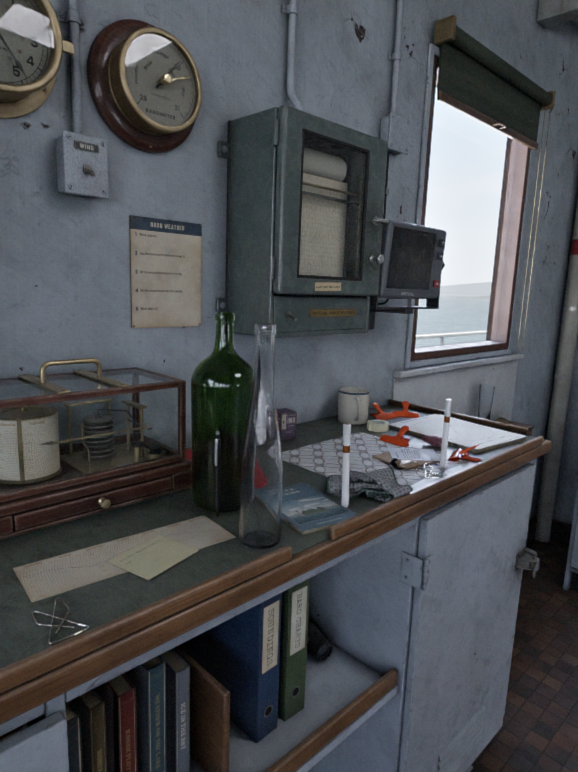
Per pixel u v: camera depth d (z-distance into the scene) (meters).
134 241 1.002
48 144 0.874
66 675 0.498
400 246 1.313
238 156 1.093
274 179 1.028
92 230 0.947
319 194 1.149
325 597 1.172
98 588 0.622
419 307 1.442
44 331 0.916
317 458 1.121
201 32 1.034
